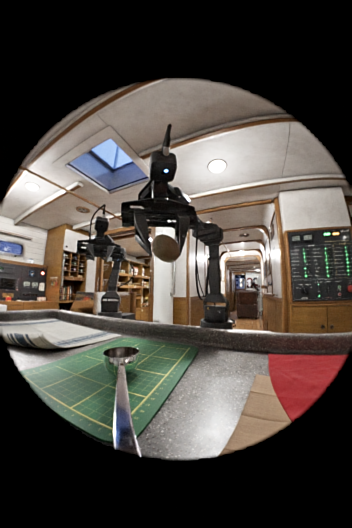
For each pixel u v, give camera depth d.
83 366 0.205
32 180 1.382
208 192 1.696
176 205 0.332
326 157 1.052
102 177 1.655
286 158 1.171
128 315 0.955
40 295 2.463
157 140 1.080
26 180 1.359
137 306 4.703
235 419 0.120
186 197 0.445
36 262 2.561
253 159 1.226
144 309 4.809
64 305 2.862
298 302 1.452
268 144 1.061
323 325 1.324
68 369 0.191
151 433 0.106
